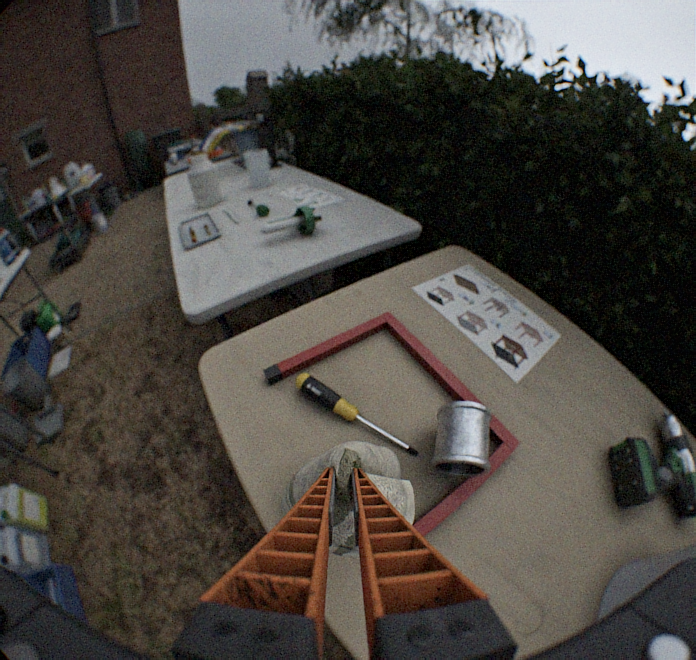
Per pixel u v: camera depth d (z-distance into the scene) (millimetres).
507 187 724
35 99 1546
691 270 345
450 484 308
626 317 533
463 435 275
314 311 522
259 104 1529
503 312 536
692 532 169
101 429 982
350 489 121
